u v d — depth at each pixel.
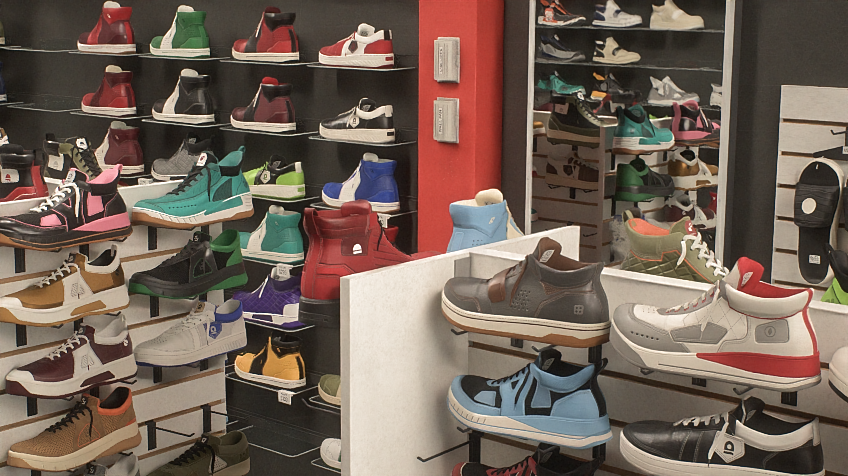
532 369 2.037
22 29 5.090
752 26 3.165
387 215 3.804
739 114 3.217
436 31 3.632
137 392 3.030
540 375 2.023
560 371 2.071
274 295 4.188
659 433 1.900
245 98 4.336
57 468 2.731
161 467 3.044
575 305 1.972
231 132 4.401
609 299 2.068
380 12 3.913
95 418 2.818
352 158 4.062
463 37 3.575
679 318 1.851
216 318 3.038
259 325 4.436
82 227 2.712
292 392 4.176
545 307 1.999
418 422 2.184
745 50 3.185
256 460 4.535
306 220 2.068
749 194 3.227
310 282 2.074
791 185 3.147
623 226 3.381
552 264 2.055
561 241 2.440
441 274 2.184
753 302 1.772
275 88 4.042
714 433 1.846
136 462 2.923
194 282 2.950
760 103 3.178
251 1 4.258
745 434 1.809
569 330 1.979
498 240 2.371
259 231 4.201
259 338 4.444
